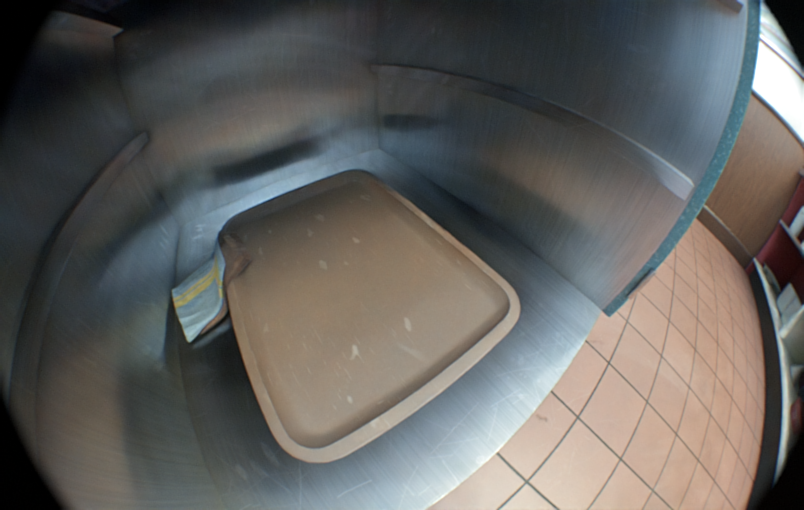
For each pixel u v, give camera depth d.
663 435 0.229
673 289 0.508
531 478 0.249
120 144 0.175
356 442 0.163
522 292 0.322
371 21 0.382
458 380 0.239
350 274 0.309
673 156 0.145
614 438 0.265
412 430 0.201
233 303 0.247
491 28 0.240
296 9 0.283
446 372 0.212
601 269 0.280
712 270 0.572
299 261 0.320
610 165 0.217
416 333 0.256
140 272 0.198
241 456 0.156
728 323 0.370
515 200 0.365
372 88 0.505
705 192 0.128
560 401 0.340
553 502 0.209
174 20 0.150
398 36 0.375
